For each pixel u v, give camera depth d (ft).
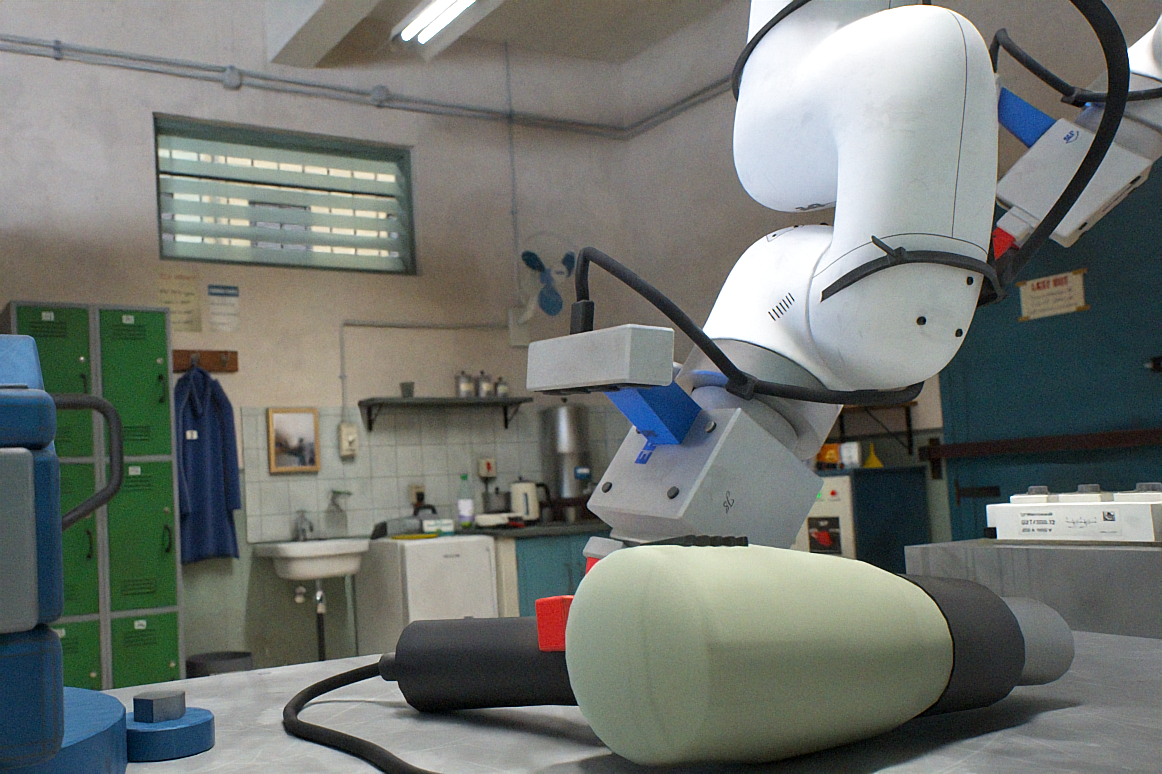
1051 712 1.291
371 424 16.050
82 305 12.714
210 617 14.759
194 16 15.293
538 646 1.308
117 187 14.588
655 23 17.368
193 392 14.516
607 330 1.522
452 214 17.115
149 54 14.939
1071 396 12.239
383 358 16.340
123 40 14.779
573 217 18.259
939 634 1.165
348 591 15.776
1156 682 1.469
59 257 14.153
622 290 18.650
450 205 17.109
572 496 16.786
